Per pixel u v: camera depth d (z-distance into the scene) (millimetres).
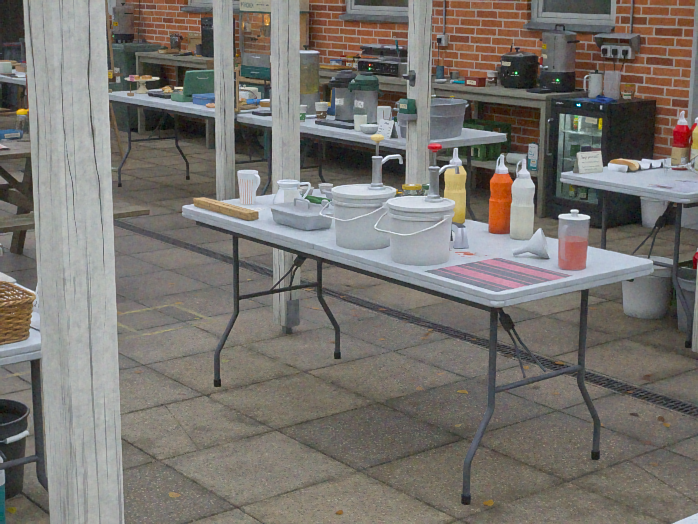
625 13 8673
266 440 4588
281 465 4356
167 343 5779
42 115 1944
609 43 8822
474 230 4658
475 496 4106
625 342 5841
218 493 4118
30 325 3350
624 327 6091
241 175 5112
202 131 13221
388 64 10089
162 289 6766
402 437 4625
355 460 4404
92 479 2069
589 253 4285
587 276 3964
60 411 2042
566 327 6084
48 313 2027
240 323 6117
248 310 6353
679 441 4614
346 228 4317
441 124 7213
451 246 4382
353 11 11066
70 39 1905
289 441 4580
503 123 9556
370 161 11082
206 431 4677
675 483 4224
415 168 6846
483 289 3786
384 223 4322
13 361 3177
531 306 6466
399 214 4071
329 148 11500
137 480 4218
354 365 5473
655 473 4308
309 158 11594
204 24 12247
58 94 1909
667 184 5708
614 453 4484
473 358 5584
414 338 5884
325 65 10747
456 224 4355
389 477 4257
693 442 4595
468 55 9943
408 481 4224
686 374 5379
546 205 8836
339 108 7896
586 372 5400
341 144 11385
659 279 6172
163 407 4930
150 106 9313
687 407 4986
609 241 8059
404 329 6032
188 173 10347
